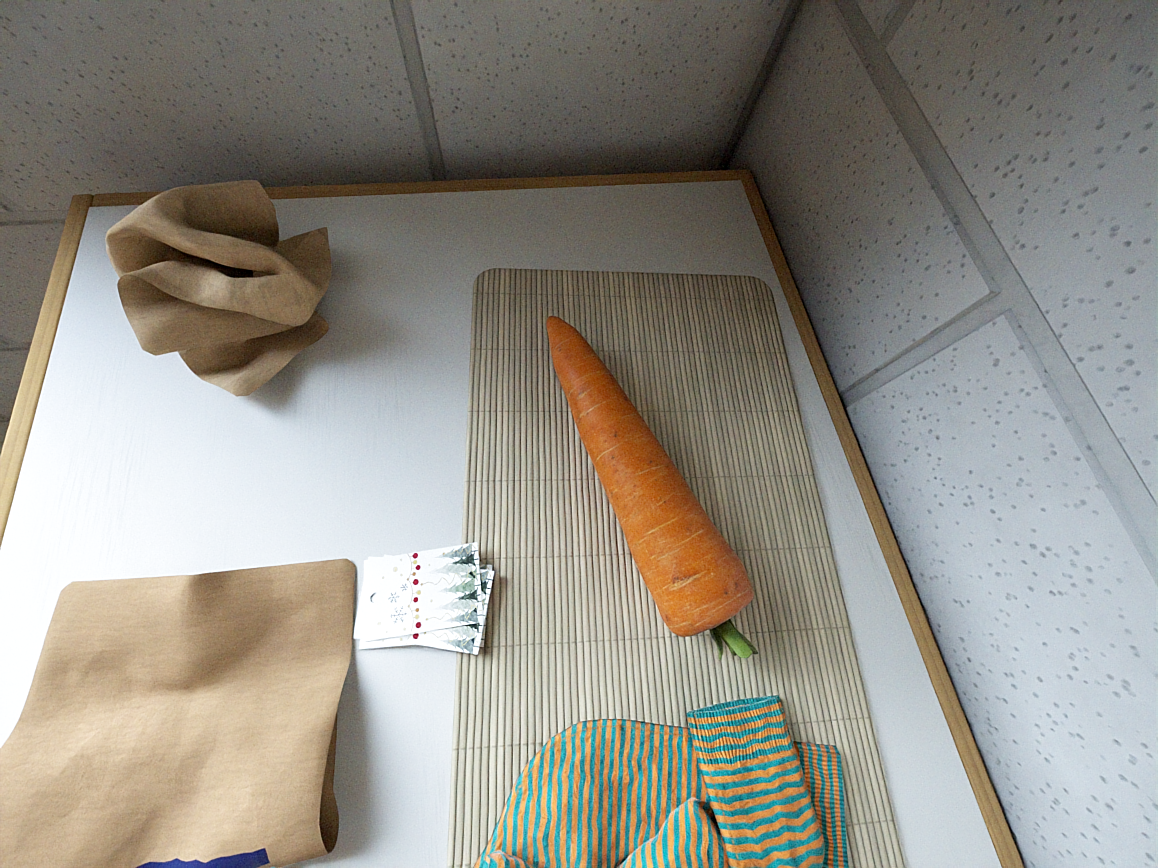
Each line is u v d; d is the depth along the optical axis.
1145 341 0.191
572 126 0.431
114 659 0.252
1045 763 0.250
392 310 0.355
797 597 0.304
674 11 0.356
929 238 0.279
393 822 0.245
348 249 0.371
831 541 0.323
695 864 0.227
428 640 0.271
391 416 0.325
